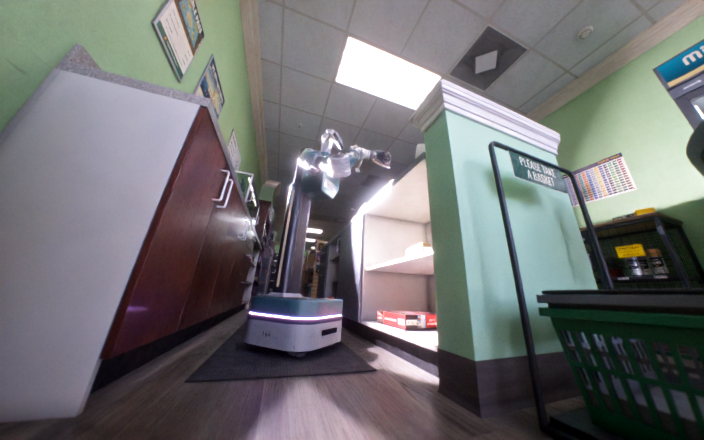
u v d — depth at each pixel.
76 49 0.628
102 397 0.494
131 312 0.510
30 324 0.429
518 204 0.831
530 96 2.666
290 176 4.879
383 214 1.636
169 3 0.978
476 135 0.879
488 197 0.778
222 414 0.466
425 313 1.208
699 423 0.305
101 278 0.492
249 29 2.025
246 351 0.944
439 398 0.595
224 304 1.474
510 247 0.579
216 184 0.951
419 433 0.436
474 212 0.726
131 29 0.821
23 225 0.471
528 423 0.479
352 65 2.426
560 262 0.813
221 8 1.504
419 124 1.052
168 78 1.101
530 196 0.880
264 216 3.770
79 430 0.378
